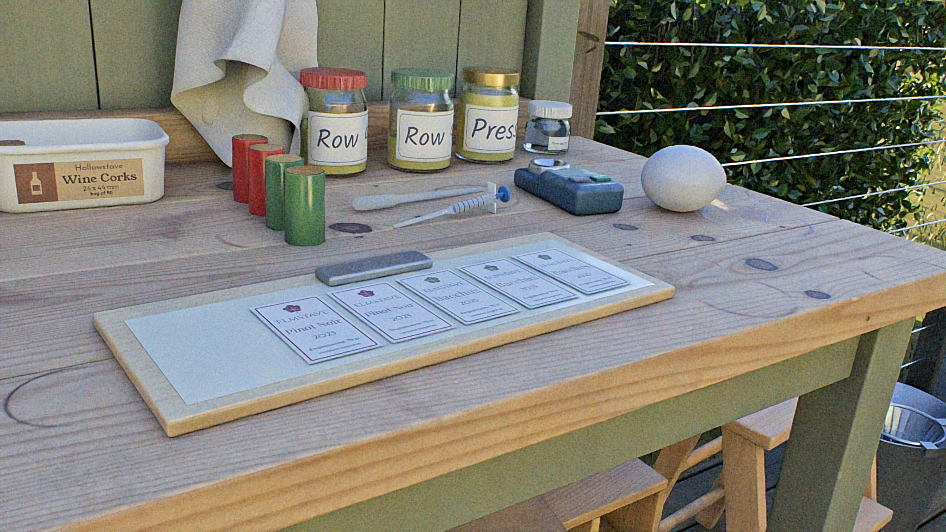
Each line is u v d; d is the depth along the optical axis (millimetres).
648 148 2235
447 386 419
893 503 1612
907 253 698
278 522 355
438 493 471
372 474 377
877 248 705
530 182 785
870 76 2519
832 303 573
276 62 748
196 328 440
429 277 534
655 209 772
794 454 785
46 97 749
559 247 615
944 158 5981
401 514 459
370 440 370
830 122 2468
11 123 679
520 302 505
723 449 1192
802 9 2167
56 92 753
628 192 825
